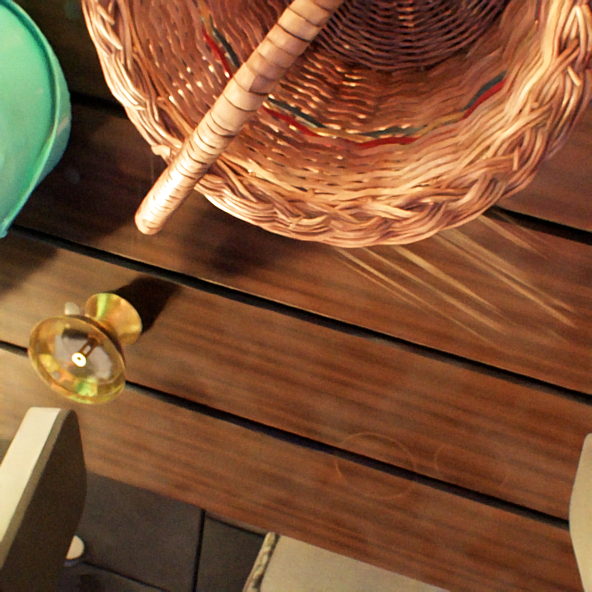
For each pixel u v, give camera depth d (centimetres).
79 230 73.7
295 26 28.4
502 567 80.2
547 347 67.0
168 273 74.0
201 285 73.5
